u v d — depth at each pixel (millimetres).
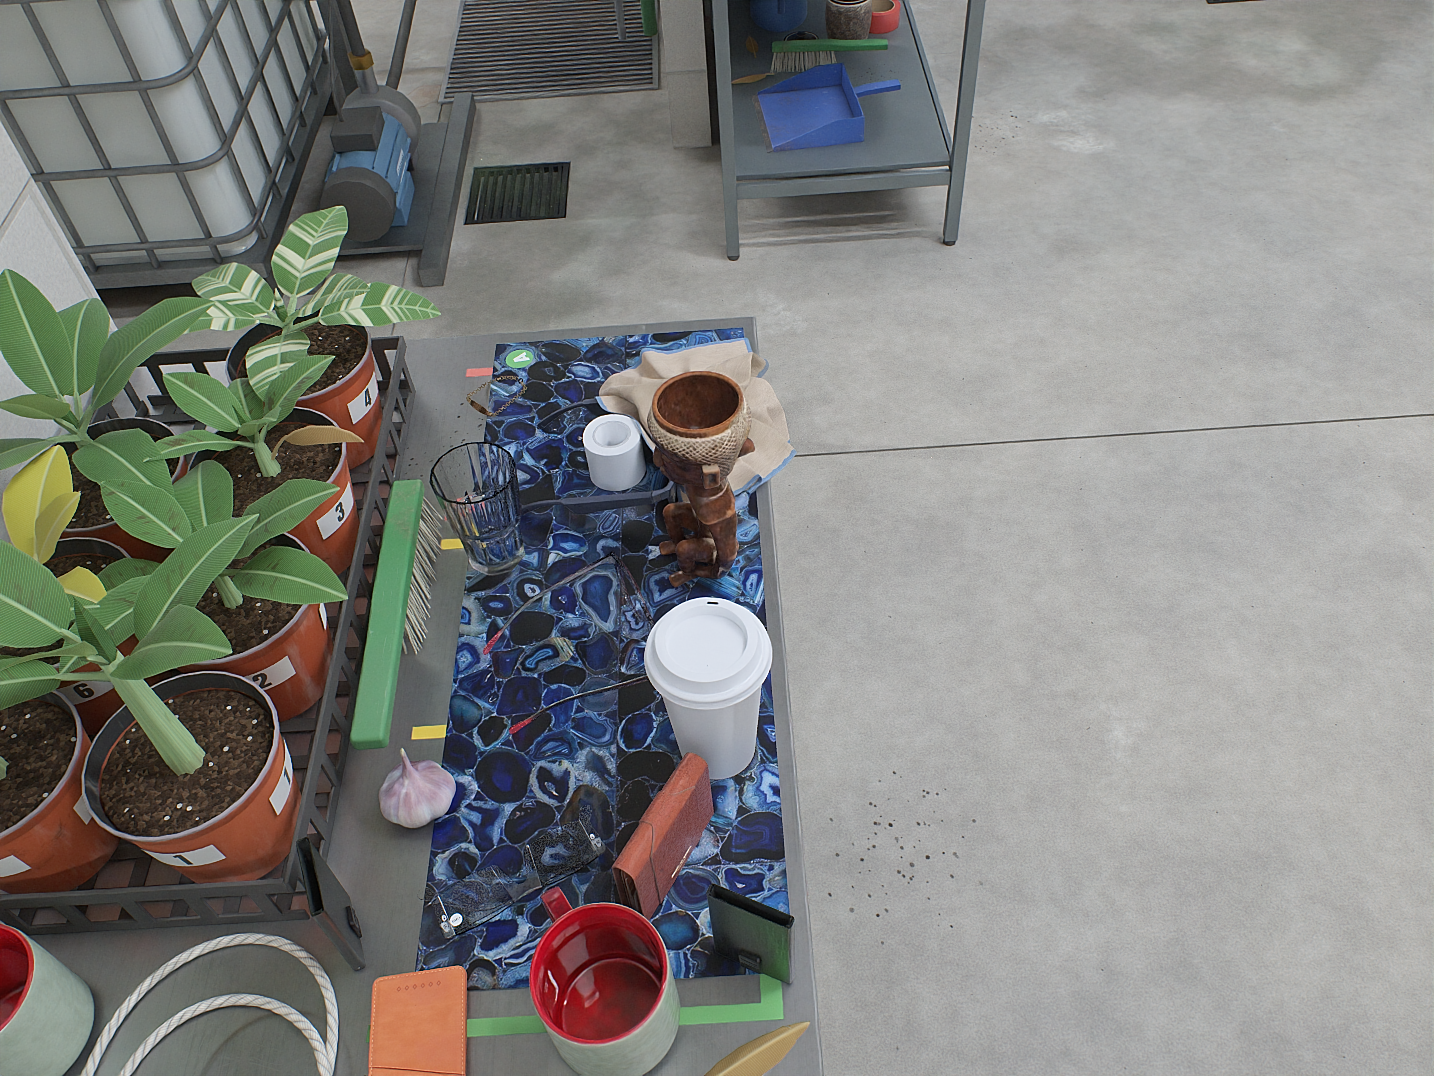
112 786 857
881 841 1820
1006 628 2065
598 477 1157
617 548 1116
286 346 1067
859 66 2930
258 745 873
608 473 1146
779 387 2498
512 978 857
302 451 1072
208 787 851
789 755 965
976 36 2394
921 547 2193
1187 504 2225
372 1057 820
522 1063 820
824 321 2629
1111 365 2484
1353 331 2510
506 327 2678
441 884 907
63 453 969
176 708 897
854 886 1776
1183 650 2015
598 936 822
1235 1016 1624
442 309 2733
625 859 817
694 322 1328
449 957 870
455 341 1330
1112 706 1951
